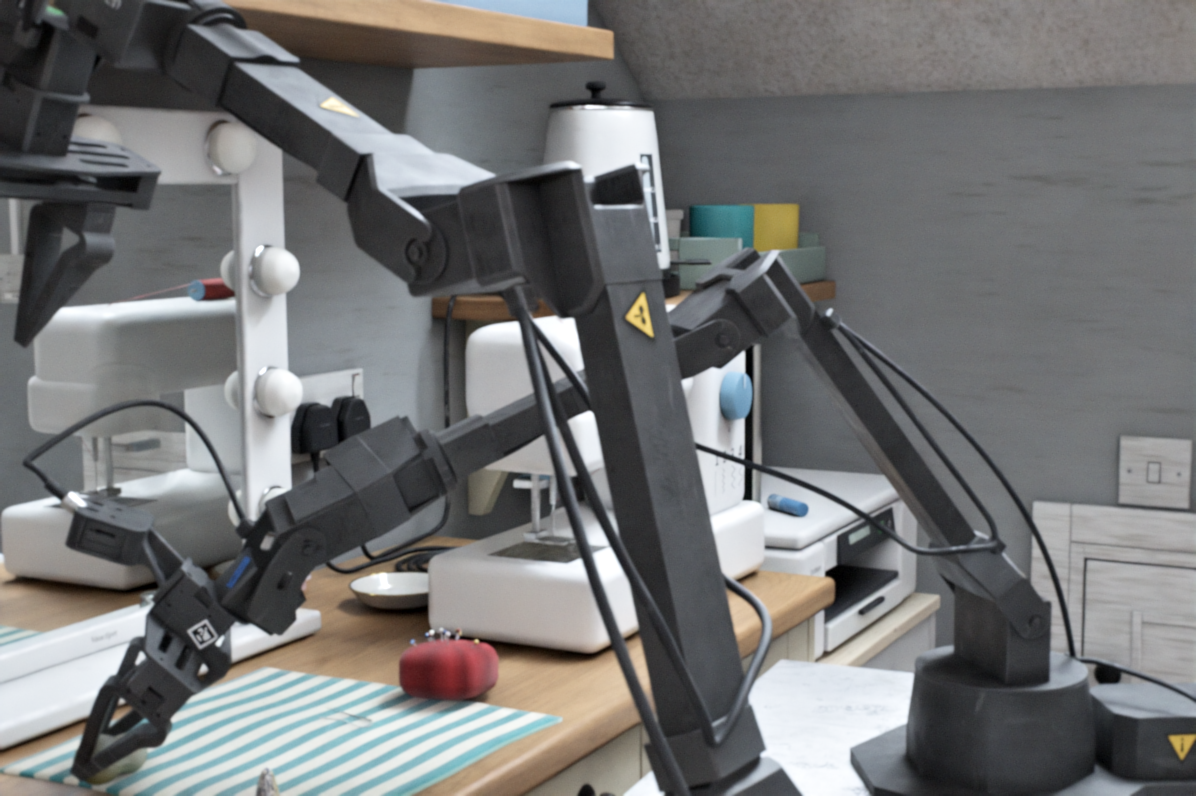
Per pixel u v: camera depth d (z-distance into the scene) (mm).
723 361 1125
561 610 1442
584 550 601
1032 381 2214
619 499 699
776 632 1605
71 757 1191
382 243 718
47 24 878
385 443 1141
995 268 2220
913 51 2176
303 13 1330
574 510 609
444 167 770
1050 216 2180
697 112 2389
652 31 2288
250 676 1387
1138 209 2129
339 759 1188
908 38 2157
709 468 1662
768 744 1335
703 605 706
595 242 691
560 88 2203
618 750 1363
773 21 2202
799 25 2194
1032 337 2208
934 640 2262
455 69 1983
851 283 2313
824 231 2322
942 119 2230
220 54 800
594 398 701
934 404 1174
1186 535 2133
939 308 2261
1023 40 2102
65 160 909
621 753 1368
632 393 693
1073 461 2201
